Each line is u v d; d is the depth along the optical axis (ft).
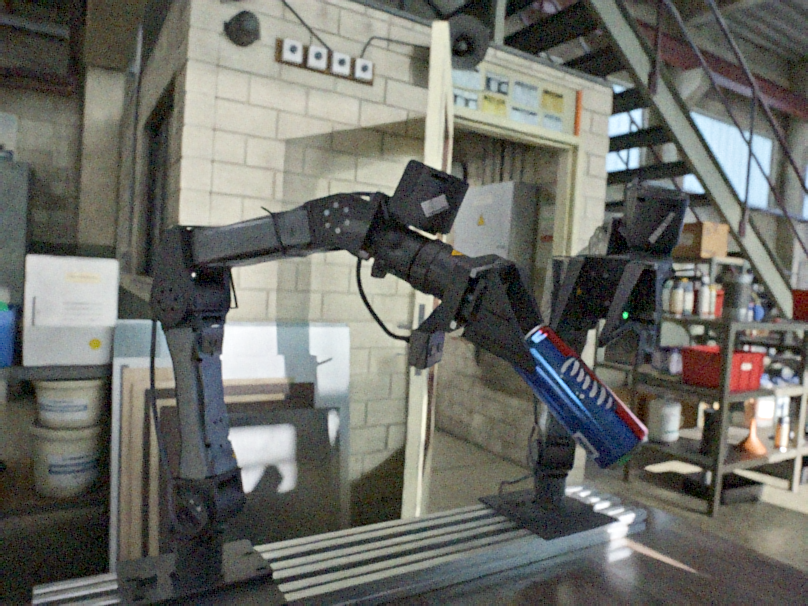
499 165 13.398
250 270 7.698
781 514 10.443
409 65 8.766
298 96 7.878
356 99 8.349
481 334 1.845
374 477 8.937
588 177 10.922
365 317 8.648
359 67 8.140
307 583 2.530
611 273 2.068
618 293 1.959
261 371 7.588
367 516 8.894
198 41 7.157
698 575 3.068
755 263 14.957
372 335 8.725
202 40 7.181
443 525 3.268
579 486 3.988
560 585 2.893
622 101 13.011
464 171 14.399
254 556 2.635
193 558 2.342
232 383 7.320
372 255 2.154
